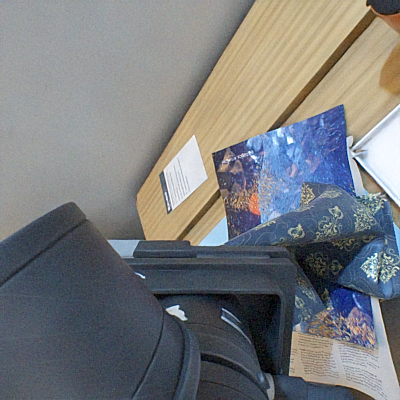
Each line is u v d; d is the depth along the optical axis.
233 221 0.488
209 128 0.541
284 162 0.418
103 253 0.063
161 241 0.175
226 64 0.522
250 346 0.115
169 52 0.524
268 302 0.149
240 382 0.088
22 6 0.406
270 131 0.430
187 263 0.145
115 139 0.630
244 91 0.478
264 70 0.448
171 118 0.638
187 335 0.072
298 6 0.409
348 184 0.342
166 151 0.659
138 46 0.498
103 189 0.737
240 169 0.470
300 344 0.373
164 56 0.527
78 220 0.063
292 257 0.347
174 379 0.059
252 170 0.456
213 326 0.110
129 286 0.064
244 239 0.234
